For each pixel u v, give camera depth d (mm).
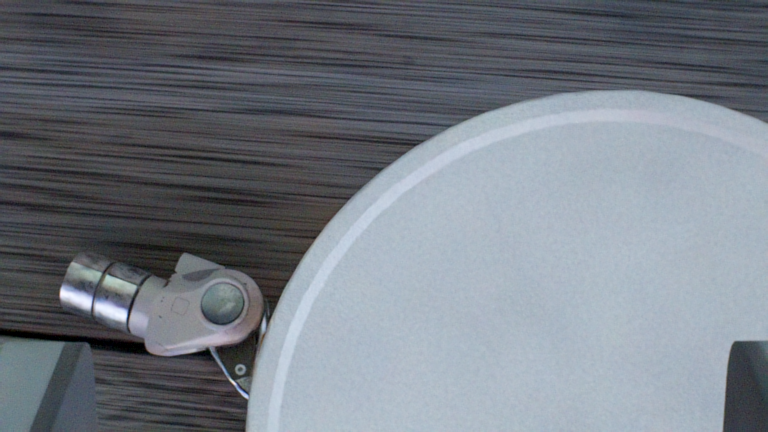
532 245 414
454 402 405
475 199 419
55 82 584
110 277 539
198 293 532
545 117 421
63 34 588
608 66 562
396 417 406
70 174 573
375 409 407
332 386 410
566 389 403
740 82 555
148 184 569
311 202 561
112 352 555
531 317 409
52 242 567
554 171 418
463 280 413
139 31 585
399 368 409
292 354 413
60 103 581
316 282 416
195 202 565
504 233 415
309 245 557
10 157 578
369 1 578
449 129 423
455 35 571
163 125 574
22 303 563
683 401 399
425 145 422
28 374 150
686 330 404
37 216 571
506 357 407
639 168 416
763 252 407
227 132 571
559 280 411
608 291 408
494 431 402
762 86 554
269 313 541
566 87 562
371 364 410
